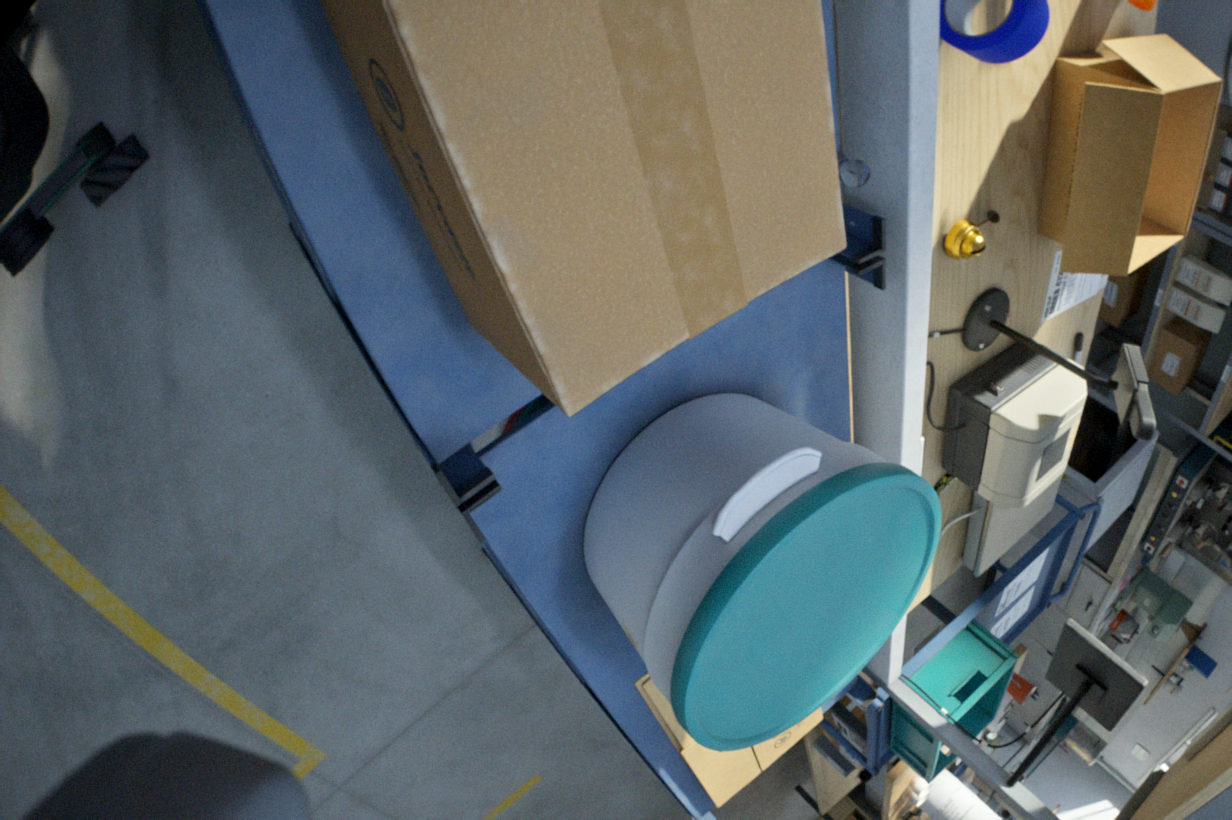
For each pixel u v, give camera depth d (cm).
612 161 27.5
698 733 60.7
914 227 59.8
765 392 70.6
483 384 46.8
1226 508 312.1
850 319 75.9
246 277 84.1
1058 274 106.4
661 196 30.8
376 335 37.7
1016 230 89.8
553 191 26.6
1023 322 109.2
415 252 36.0
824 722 211.9
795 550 53.6
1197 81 65.2
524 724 228.4
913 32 42.3
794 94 31.1
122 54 39.0
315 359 105.6
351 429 121.4
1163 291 249.5
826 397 78.4
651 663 59.1
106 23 32.8
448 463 48.5
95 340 65.7
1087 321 126.8
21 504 65.8
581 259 30.3
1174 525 329.5
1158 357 282.0
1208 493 309.4
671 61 25.3
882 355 76.1
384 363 39.5
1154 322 263.9
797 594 58.3
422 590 162.5
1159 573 416.4
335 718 162.0
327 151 26.9
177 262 71.4
